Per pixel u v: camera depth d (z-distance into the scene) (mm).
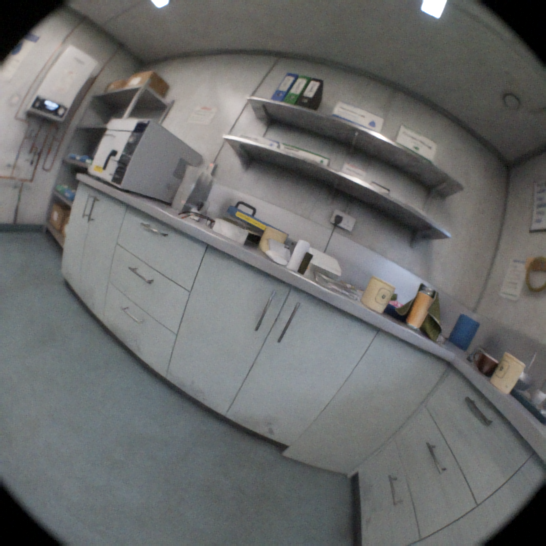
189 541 257
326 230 1299
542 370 324
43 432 303
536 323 483
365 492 565
